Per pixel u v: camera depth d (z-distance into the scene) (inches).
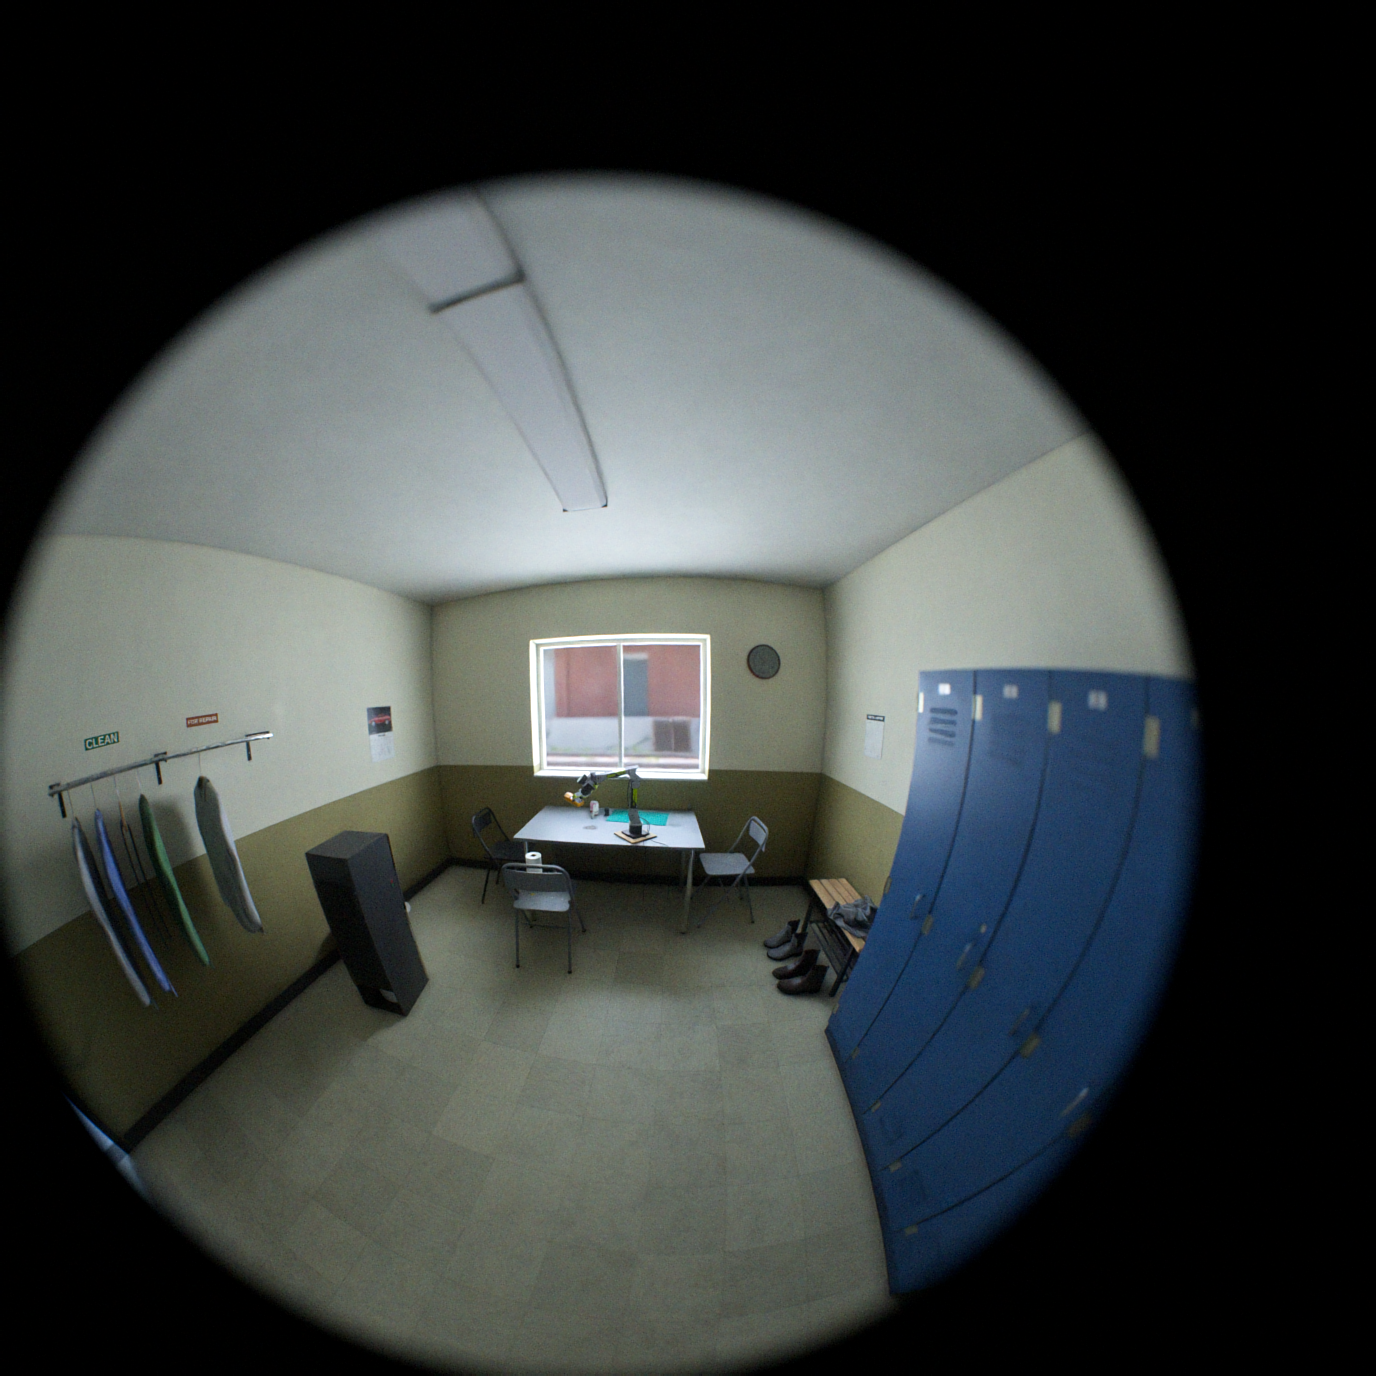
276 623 51.73
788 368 14.61
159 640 23.81
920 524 34.45
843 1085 35.84
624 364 19.04
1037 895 12.45
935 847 30.67
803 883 108.80
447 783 127.03
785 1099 37.41
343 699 77.57
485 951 84.59
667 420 28.98
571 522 61.63
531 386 20.89
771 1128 32.50
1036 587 14.15
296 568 52.67
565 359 18.19
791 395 18.88
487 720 117.96
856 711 76.95
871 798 70.08
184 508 14.79
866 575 60.66
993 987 14.84
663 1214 21.08
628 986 72.72
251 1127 17.68
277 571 47.59
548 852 125.52
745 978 71.07
